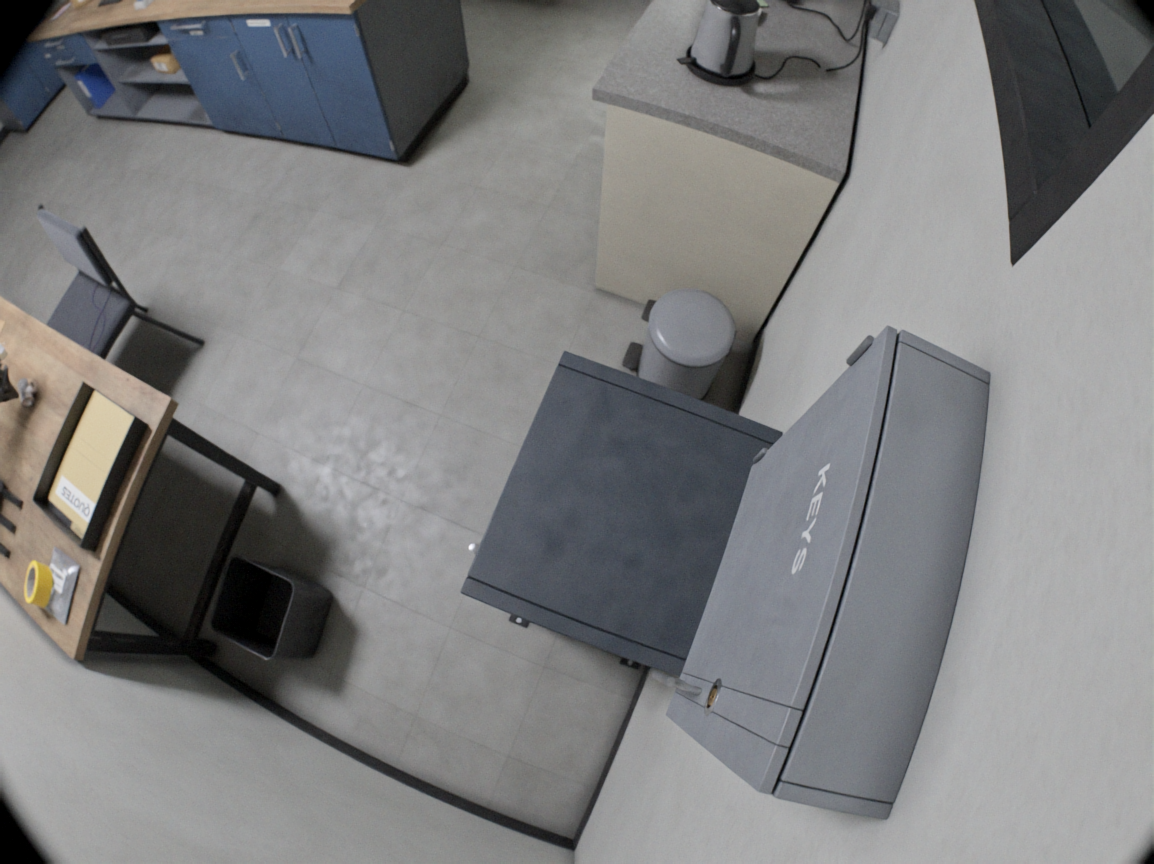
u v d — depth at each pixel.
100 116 2.510
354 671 1.722
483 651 1.764
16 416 1.157
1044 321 0.345
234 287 2.129
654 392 1.087
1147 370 0.222
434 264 2.169
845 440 0.439
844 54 1.405
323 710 1.675
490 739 1.680
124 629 1.444
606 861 1.050
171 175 2.335
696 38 1.259
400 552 1.847
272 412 1.973
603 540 1.004
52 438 1.144
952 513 0.377
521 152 2.353
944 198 0.610
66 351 1.221
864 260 0.930
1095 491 0.247
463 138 2.376
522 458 1.042
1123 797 0.142
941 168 0.639
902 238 0.747
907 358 0.412
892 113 0.970
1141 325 0.232
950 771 0.277
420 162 2.329
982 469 0.386
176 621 1.723
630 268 1.963
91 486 1.102
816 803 0.316
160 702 1.146
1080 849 0.149
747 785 0.583
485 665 1.751
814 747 0.328
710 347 1.677
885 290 0.768
